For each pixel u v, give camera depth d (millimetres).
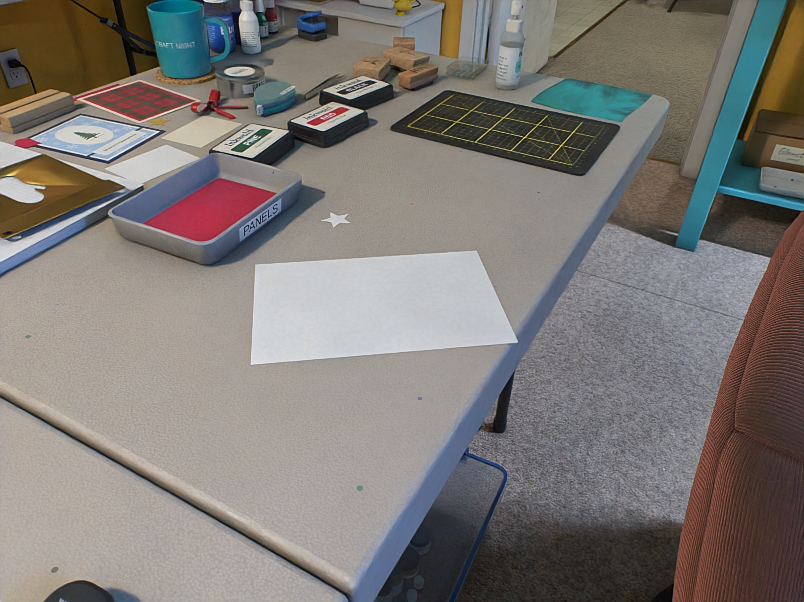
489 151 822
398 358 512
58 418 457
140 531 386
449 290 586
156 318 545
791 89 2154
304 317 550
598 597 1130
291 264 614
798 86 2141
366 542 383
